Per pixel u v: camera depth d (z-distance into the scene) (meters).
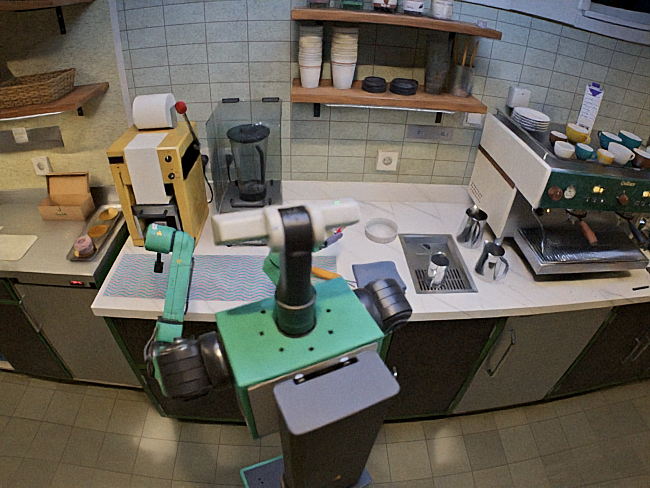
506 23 1.170
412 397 1.519
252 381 0.527
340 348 0.582
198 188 1.322
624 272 1.294
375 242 1.390
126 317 1.094
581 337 1.358
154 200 1.180
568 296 1.185
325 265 1.279
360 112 1.388
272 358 0.561
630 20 1.204
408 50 1.245
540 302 1.162
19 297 1.287
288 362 0.557
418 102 1.154
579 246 1.235
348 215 0.531
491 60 1.262
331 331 0.608
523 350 1.365
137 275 1.192
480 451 1.588
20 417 1.534
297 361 0.559
